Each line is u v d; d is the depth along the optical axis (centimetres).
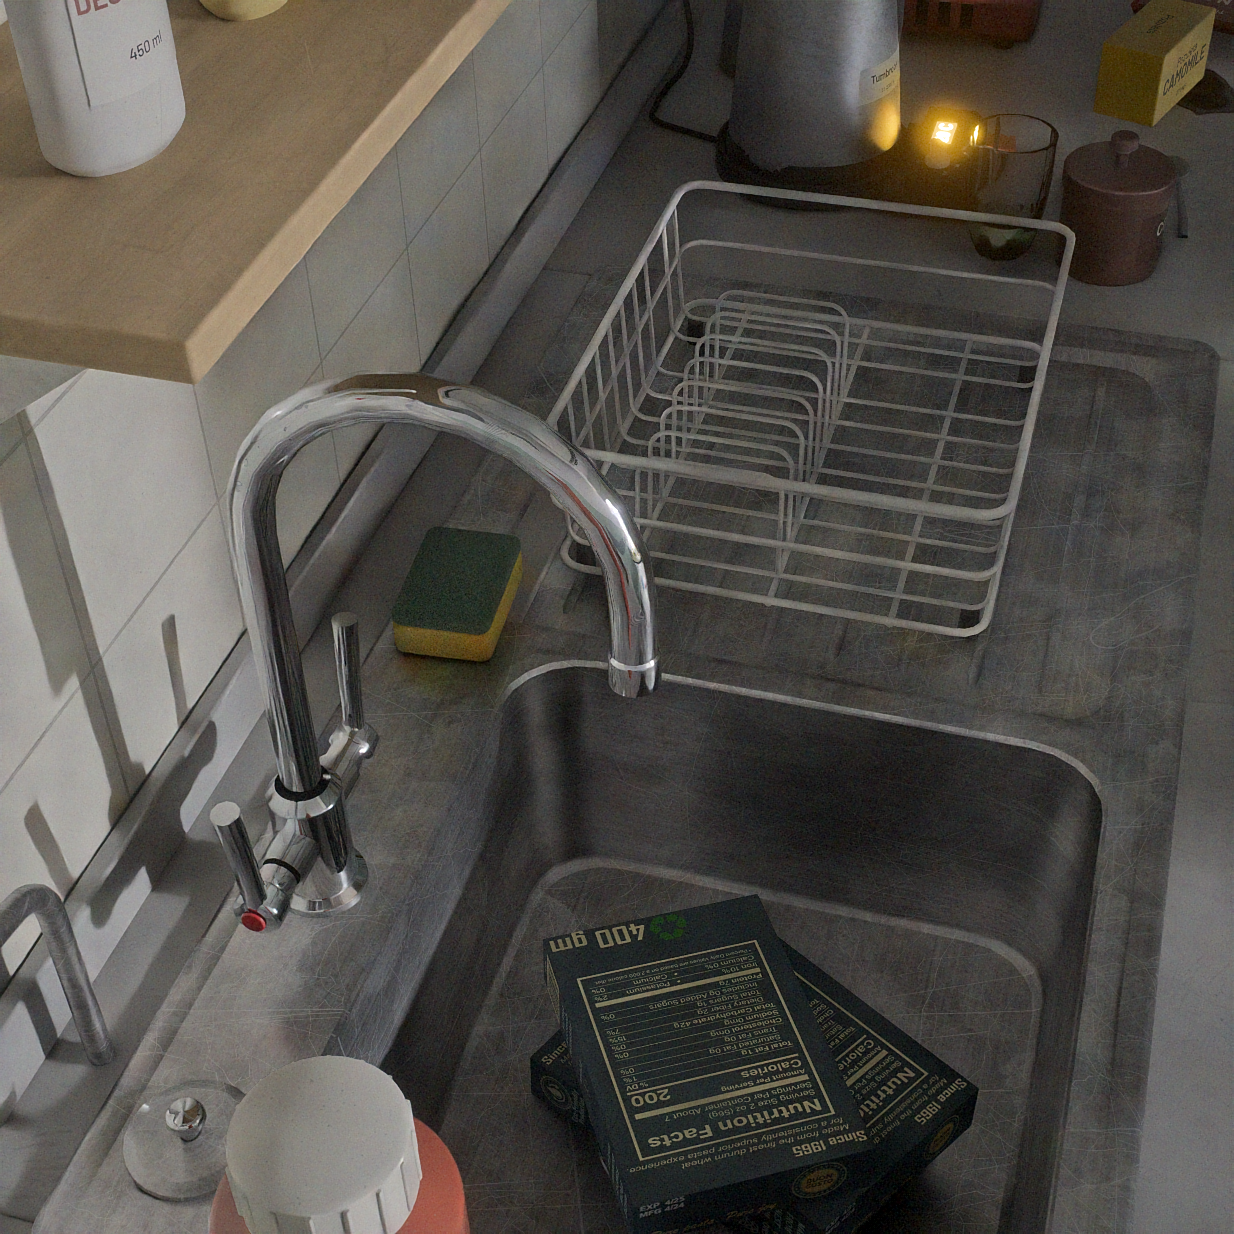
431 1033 111.2
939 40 187.9
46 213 67.5
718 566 122.9
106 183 69.1
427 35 78.3
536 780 123.0
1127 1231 87.7
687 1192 96.4
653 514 127.6
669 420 135.4
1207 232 157.8
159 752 106.7
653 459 114.8
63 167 68.8
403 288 130.5
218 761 111.2
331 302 119.1
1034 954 120.3
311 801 99.1
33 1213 90.4
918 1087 106.0
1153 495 130.3
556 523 130.1
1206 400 138.5
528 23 146.3
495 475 134.1
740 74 160.2
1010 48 186.0
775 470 134.7
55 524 91.7
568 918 125.1
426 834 108.0
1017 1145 110.9
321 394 81.0
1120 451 135.4
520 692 118.3
